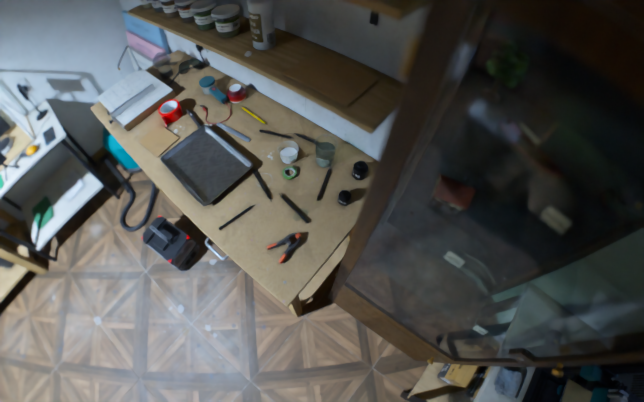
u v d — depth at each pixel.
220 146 1.039
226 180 0.961
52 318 1.362
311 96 0.675
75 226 1.722
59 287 1.477
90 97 1.716
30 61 1.197
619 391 0.407
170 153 1.001
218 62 1.254
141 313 1.463
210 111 1.140
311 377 1.348
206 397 1.254
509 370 0.715
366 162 1.022
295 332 1.475
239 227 0.875
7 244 1.433
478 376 1.197
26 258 1.353
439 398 1.170
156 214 1.812
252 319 1.501
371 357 1.410
